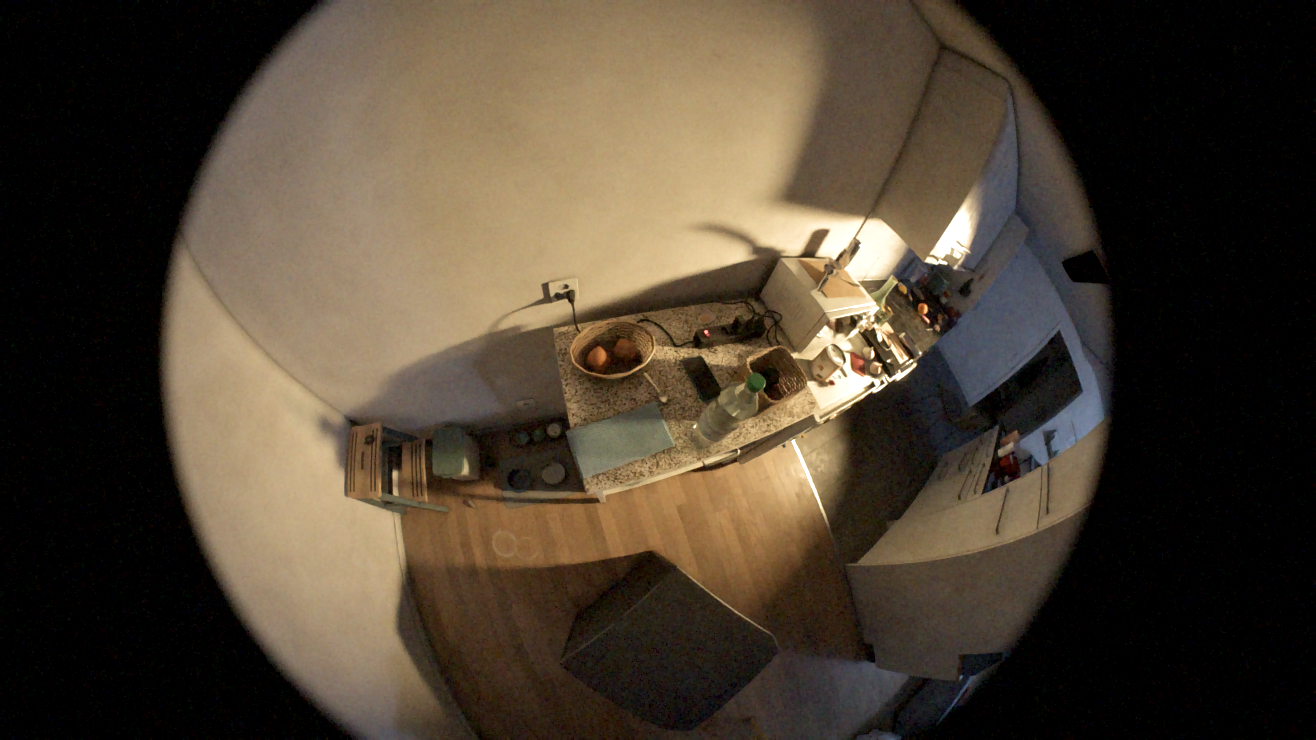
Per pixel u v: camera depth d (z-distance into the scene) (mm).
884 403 1880
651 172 570
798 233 869
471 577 989
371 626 381
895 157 571
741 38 284
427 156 350
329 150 193
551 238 648
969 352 1969
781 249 925
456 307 709
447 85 249
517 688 609
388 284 539
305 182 196
